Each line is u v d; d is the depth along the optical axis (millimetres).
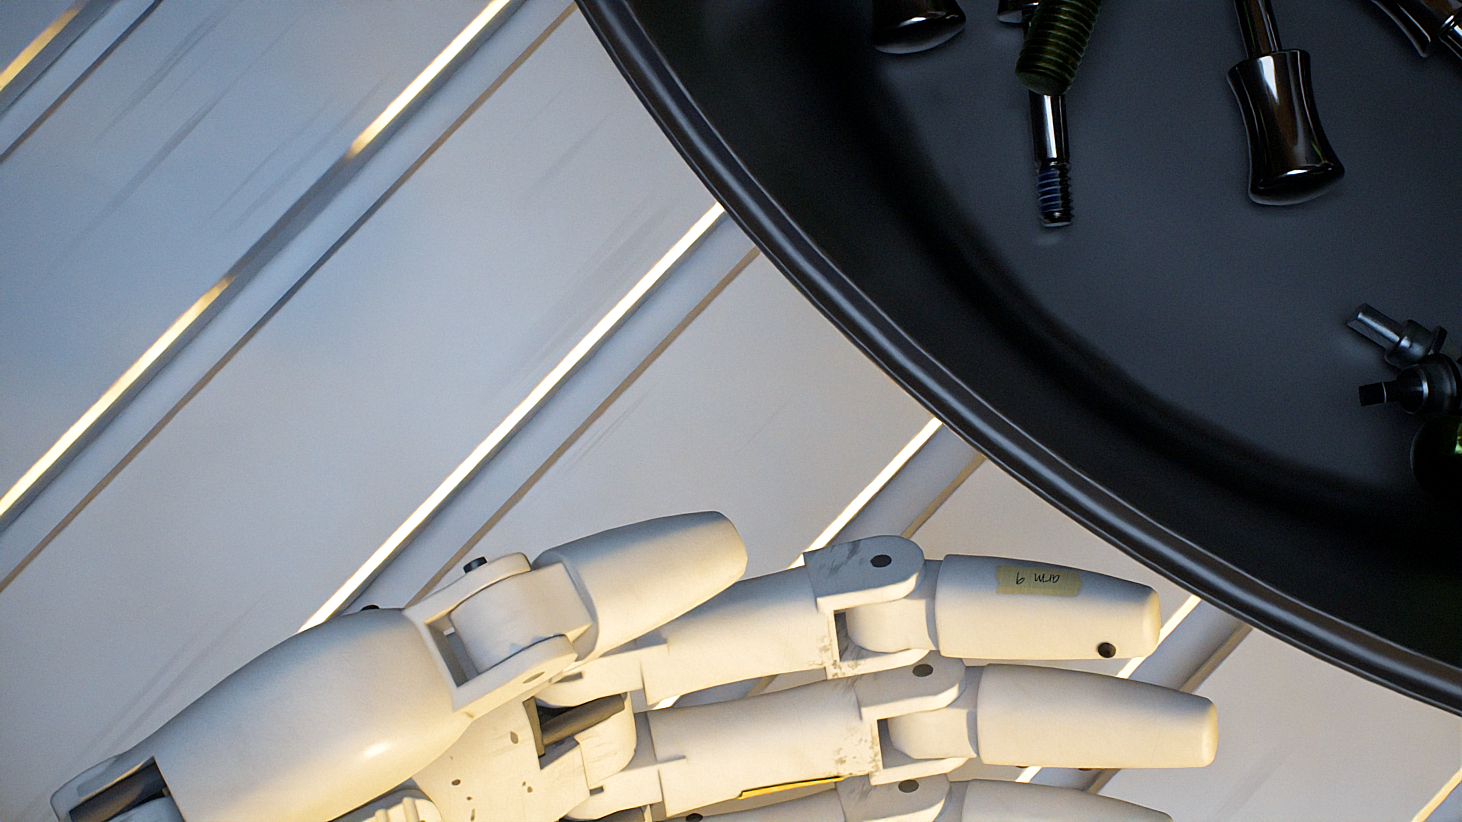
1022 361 546
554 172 603
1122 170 598
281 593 596
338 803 426
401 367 600
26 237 603
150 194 603
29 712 594
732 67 439
